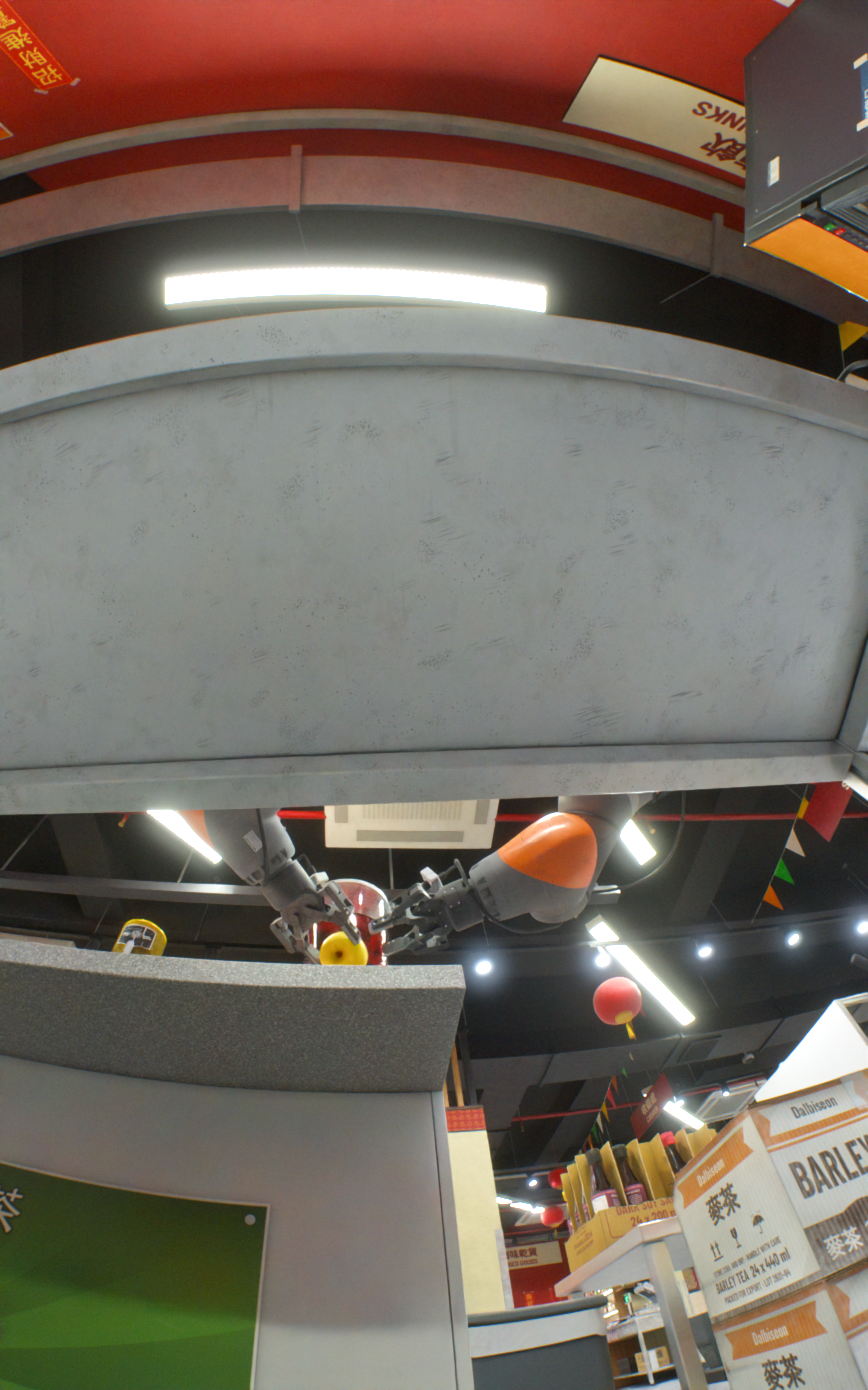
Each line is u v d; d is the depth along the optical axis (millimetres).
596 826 845
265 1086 729
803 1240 348
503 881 761
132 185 1299
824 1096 482
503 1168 5966
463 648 460
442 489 393
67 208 1309
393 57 939
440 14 738
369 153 1525
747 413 350
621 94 961
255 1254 512
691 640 456
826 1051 2273
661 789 493
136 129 1192
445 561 422
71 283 1801
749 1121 482
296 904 813
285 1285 486
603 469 383
